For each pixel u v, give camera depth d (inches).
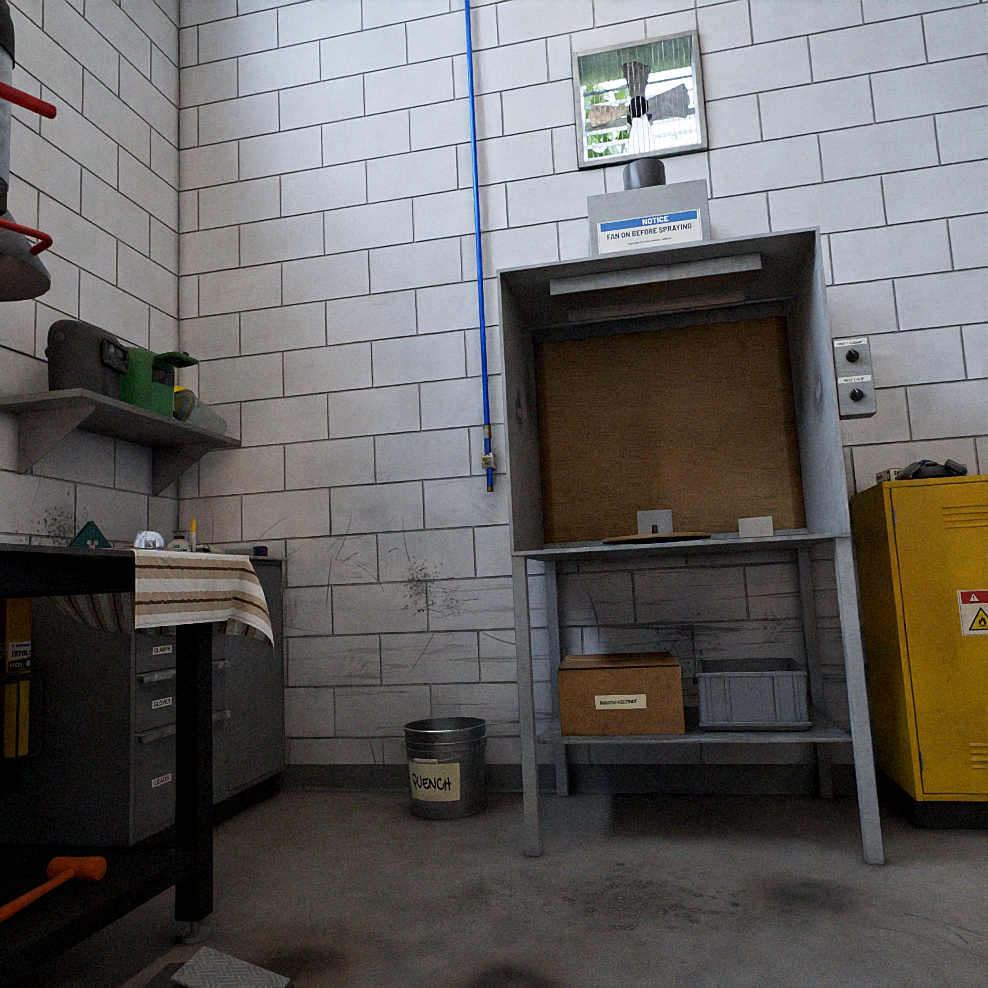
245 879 84.32
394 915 72.97
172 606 64.55
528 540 101.24
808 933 65.26
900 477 96.39
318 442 128.41
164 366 113.79
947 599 90.57
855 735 81.65
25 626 86.35
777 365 108.98
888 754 99.57
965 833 88.01
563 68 126.30
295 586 126.64
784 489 107.21
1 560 51.86
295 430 129.55
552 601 115.10
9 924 55.50
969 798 88.00
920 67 114.27
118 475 118.69
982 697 88.71
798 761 107.68
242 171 137.19
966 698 89.04
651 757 111.88
